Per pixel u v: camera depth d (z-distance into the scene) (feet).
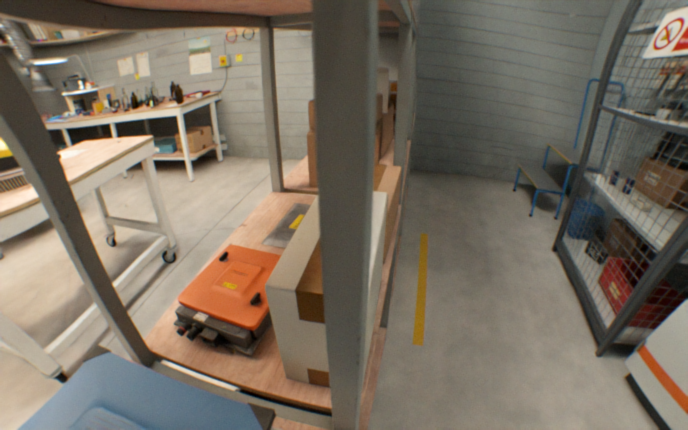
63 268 5.800
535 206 8.278
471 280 5.733
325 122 0.630
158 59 9.935
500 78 8.116
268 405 1.573
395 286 5.649
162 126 11.523
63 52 10.466
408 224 7.424
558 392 3.563
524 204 8.364
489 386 3.829
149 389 1.131
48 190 1.003
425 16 7.689
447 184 9.367
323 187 0.711
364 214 0.727
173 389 1.151
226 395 1.605
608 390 3.458
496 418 3.396
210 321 1.806
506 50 7.614
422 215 7.780
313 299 1.259
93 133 12.537
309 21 2.584
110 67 10.438
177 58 9.810
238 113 10.599
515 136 8.918
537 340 4.414
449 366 4.181
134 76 10.489
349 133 0.632
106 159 3.952
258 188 9.132
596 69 6.823
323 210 0.743
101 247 6.565
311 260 1.410
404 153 3.084
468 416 3.479
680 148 4.334
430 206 8.176
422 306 5.213
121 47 9.868
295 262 1.400
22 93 0.870
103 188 9.715
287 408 1.565
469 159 9.706
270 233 2.860
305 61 9.189
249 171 10.276
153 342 1.800
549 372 3.871
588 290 4.751
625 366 3.742
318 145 0.660
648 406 3.163
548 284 5.519
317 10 0.509
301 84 9.621
